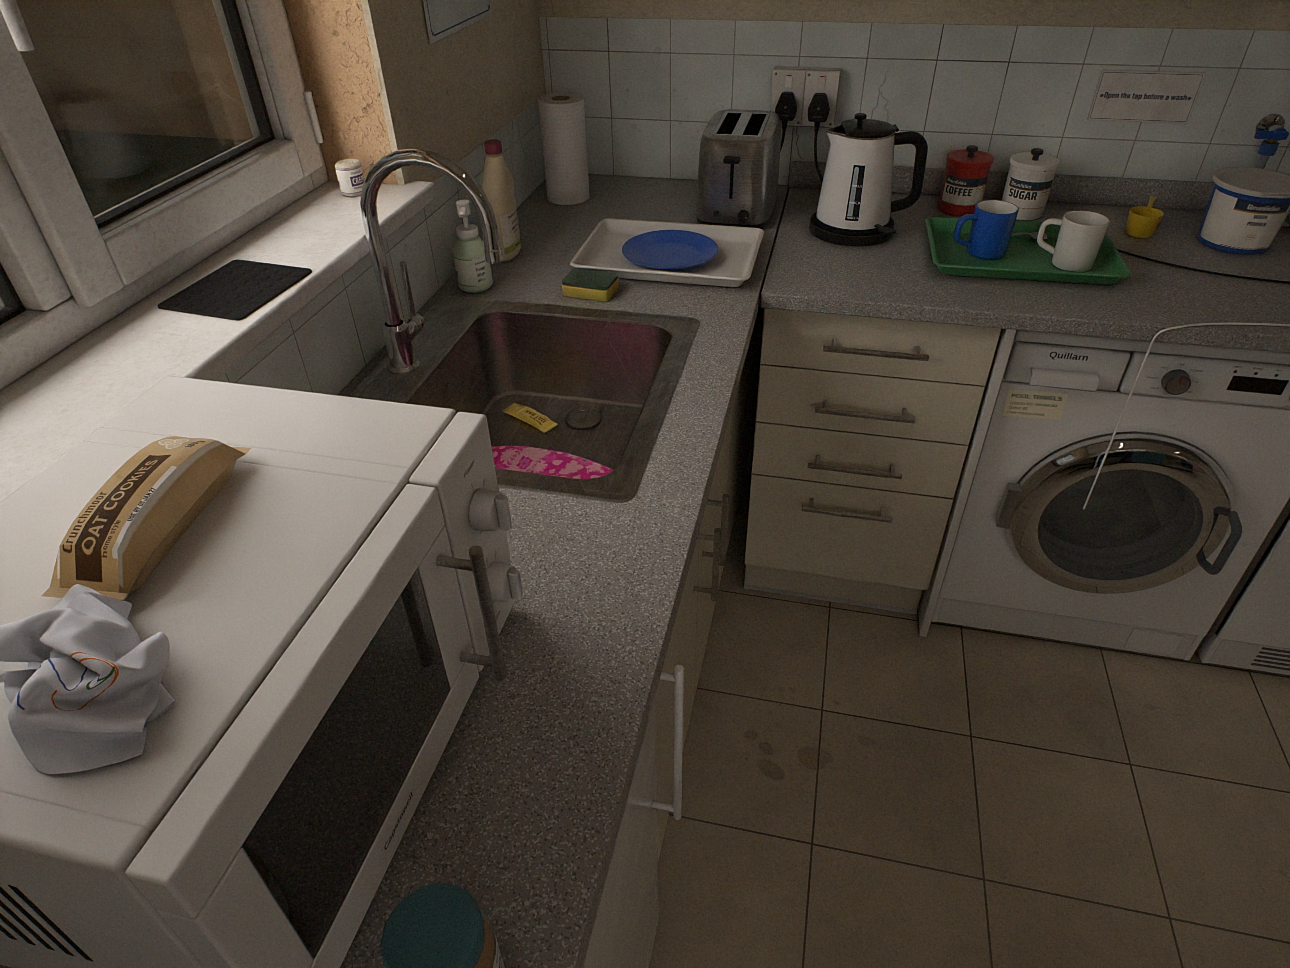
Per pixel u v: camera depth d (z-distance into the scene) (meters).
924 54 1.810
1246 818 1.684
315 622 0.580
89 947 0.551
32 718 0.474
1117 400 1.611
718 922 1.545
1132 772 1.770
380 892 0.698
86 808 0.469
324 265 1.183
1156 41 1.700
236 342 1.017
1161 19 1.678
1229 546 1.653
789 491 1.904
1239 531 1.632
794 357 1.689
